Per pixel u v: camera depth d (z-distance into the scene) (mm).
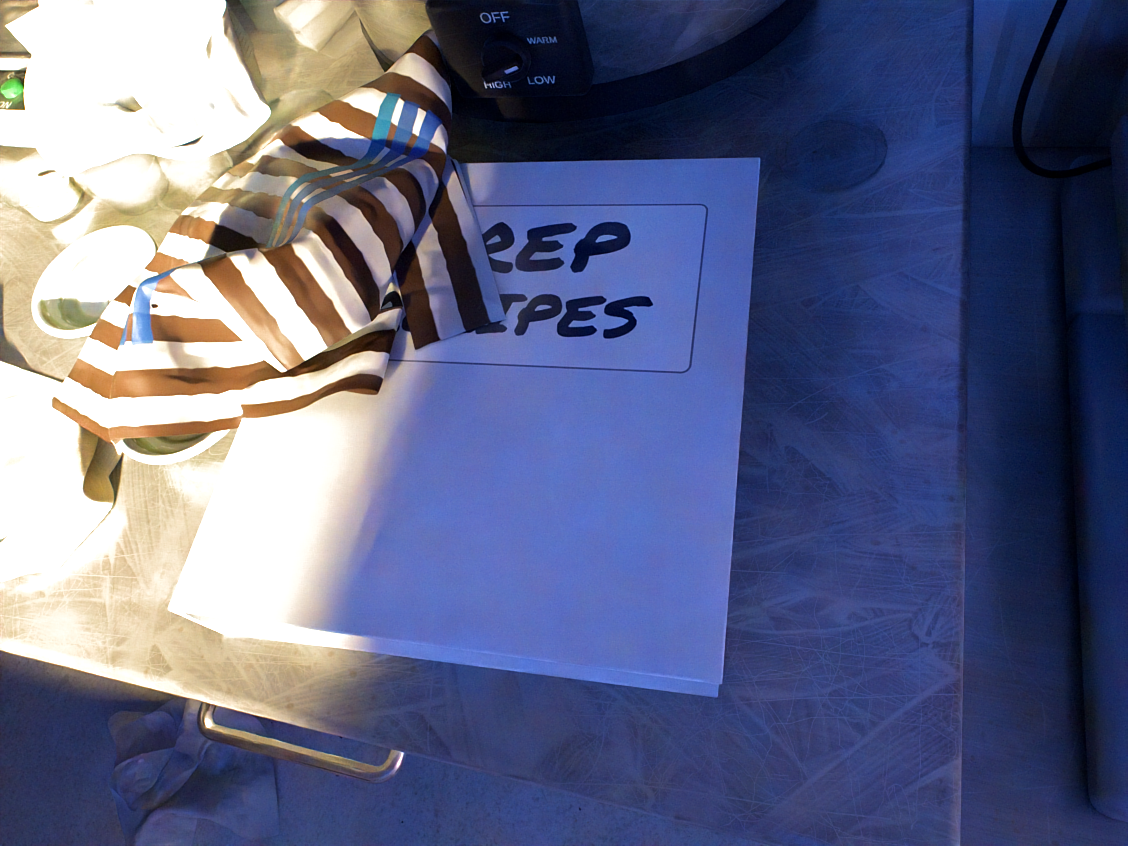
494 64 484
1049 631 660
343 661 412
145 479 499
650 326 425
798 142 511
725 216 451
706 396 398
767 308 456
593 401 409
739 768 347
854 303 445
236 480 427
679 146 533
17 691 1507
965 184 467
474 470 403
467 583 375
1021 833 600
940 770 330
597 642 350
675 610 351
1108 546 640
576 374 419
